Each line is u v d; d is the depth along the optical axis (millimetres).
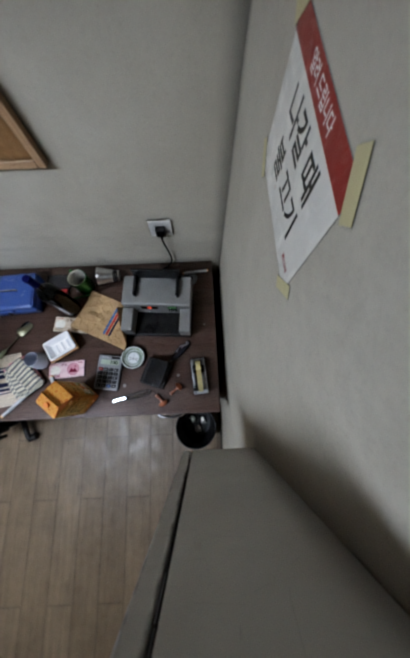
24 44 422
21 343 1040
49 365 1015
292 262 252
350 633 114
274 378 337
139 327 1023
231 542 186
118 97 502
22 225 857
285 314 282
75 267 1133
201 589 143
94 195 743
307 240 216
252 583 146
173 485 310
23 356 1004
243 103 463
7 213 799
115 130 564
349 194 153
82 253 1038
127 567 1431
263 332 387
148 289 959
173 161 645
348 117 153
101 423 1641
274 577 150
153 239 965
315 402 215
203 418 1602
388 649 106
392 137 120
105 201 767
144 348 1030
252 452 456
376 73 128
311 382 222
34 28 404
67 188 714
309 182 207
